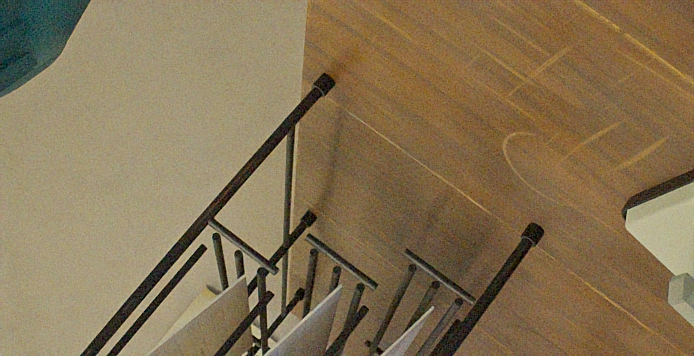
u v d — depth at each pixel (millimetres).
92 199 1335
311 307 1165
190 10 1469
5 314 1256
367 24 545
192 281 1303
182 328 587
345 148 708
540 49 455
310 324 611
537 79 477
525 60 471
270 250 1331
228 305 629
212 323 635
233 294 616
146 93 1407
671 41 386
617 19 400
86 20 1447
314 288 1083
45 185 1336
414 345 1004
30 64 95
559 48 444
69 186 1339
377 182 719
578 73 450
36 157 1351
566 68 453
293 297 1118
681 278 491
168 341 587
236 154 1382
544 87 479
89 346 548
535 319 729
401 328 984
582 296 642
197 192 1354
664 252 491
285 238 836
